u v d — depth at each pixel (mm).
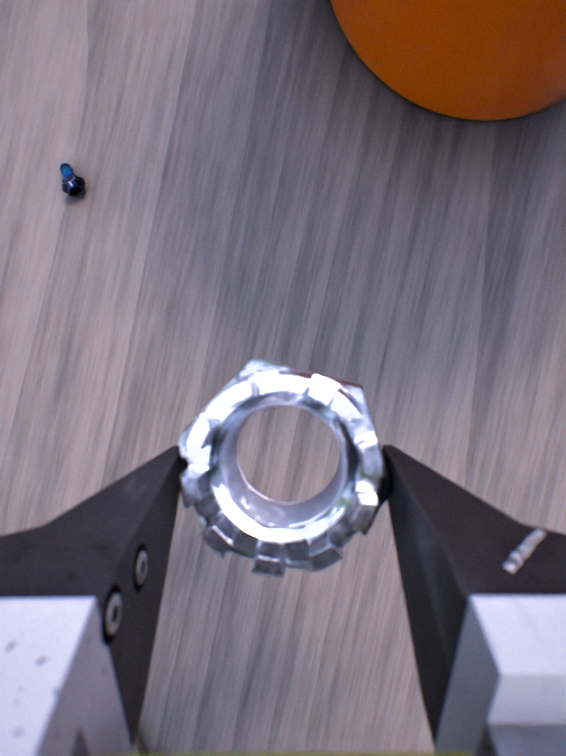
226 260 298
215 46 297
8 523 295
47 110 293
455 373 306
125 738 85
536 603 70
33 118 292
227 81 297
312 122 300
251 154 298
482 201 305
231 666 302
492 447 307
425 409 305
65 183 282
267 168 299
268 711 303
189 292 298
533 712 65
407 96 292
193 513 299
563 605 70
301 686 304
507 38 215
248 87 298
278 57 298
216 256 298
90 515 95
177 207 297
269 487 301
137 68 295
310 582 303
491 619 68
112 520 93
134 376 297
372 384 303
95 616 71
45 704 59
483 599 71
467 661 73
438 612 85
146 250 296
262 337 300
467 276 305
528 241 307
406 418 305
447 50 237
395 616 306
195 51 296
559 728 66
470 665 72
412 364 304
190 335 298
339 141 301
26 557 81
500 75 244
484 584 76
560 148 307
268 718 303
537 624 67
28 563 80
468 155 304
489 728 66
